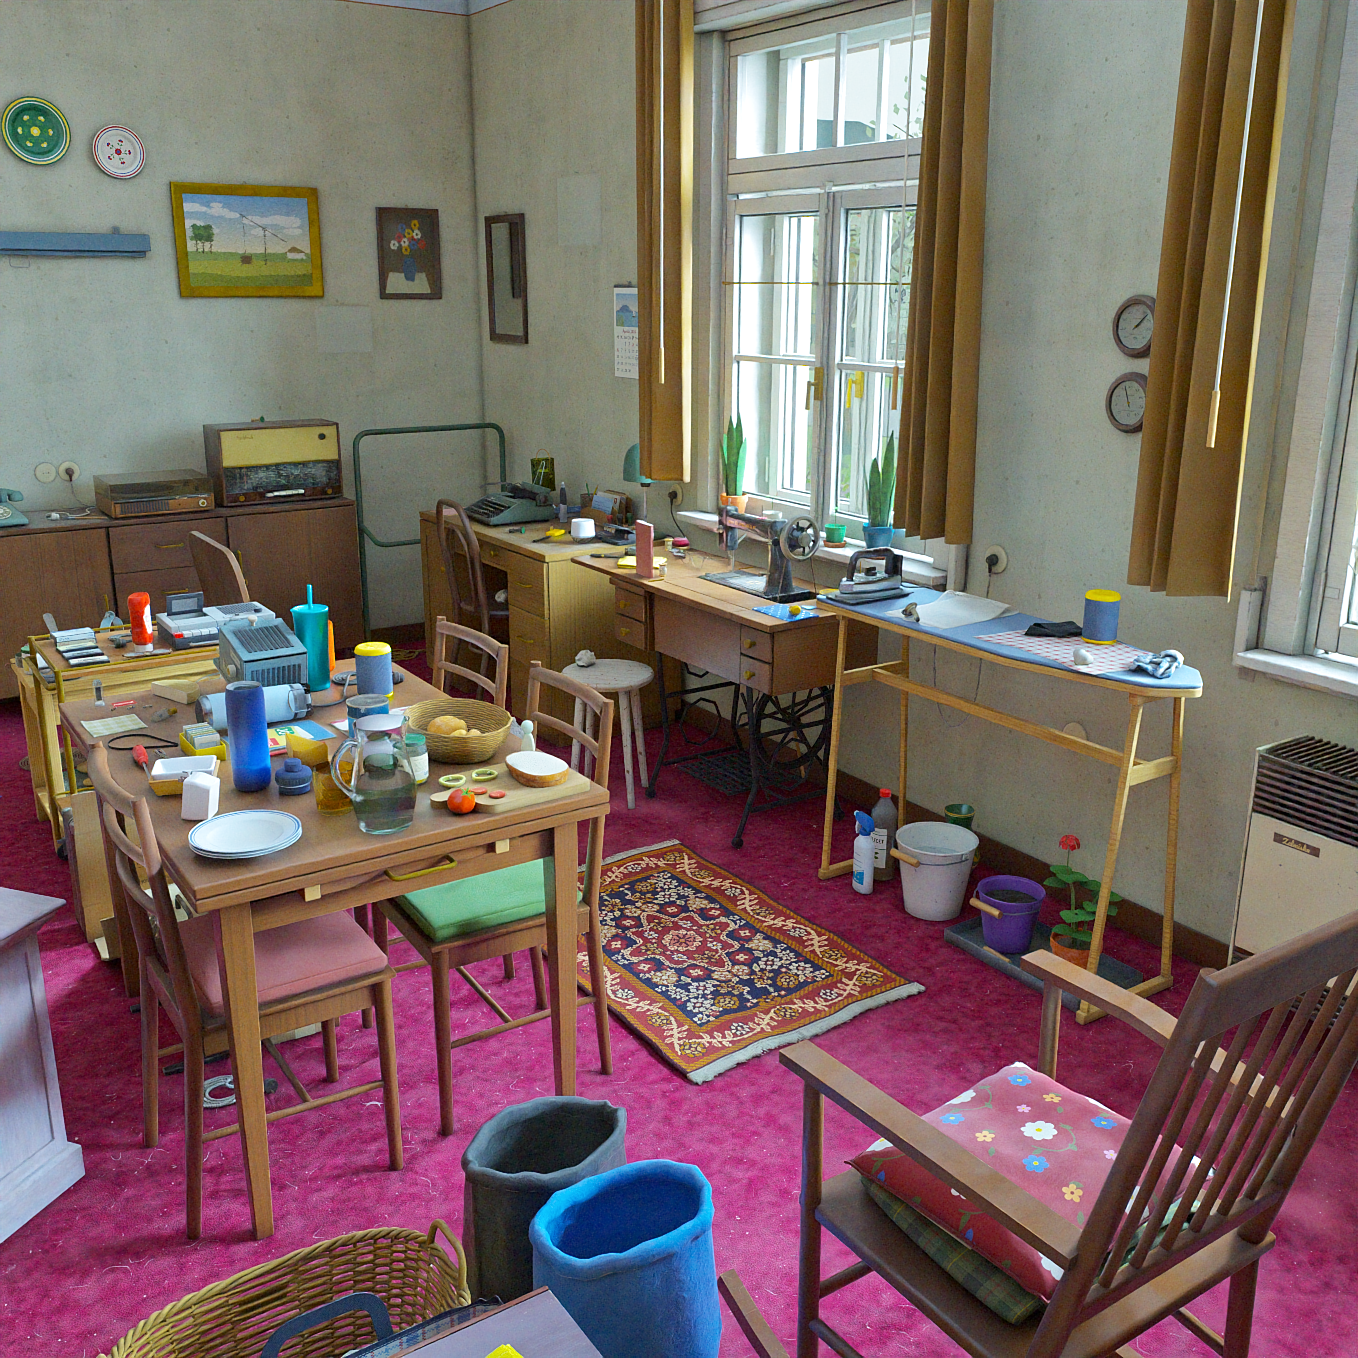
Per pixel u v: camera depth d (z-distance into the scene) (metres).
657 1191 2.075
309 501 5.783
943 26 3.440
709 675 5.246
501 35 5.831
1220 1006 1.376
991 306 3.765
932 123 3.494
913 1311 2.328
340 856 2.332
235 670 3.076
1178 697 3.138
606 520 5.412
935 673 4.010
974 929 3.701
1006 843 4.040
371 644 3.201
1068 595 3.695
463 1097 2.931
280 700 2.985
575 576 4.979
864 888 3.905
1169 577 3.079
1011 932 3.532
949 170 3.489
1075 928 3.363
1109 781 3.676
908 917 3.773
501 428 6.301
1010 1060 3.081
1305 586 3.114
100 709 3.105
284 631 3.175
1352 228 2.884
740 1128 2.829
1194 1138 1.573
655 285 4.654
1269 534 3.164
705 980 3.415
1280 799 2.980
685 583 4.387
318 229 5.883
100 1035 3.164
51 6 5.146
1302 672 3.042
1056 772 3.831
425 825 2.454
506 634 5.683
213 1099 2.908
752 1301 2.202
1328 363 2.967
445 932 2.686
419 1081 2.989
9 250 5.216
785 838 4.305
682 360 4.680
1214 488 3.027
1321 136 2.916
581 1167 2.093
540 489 5.609
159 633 3.957
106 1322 2.294
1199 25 2.847
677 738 5.242
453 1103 2.910
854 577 3.782
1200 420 2.977
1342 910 2.893
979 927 3.712
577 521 5.091
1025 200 3.609
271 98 5.668
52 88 5.212
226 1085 2.934
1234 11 2.796
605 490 5.691
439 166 6.142
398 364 6.256
